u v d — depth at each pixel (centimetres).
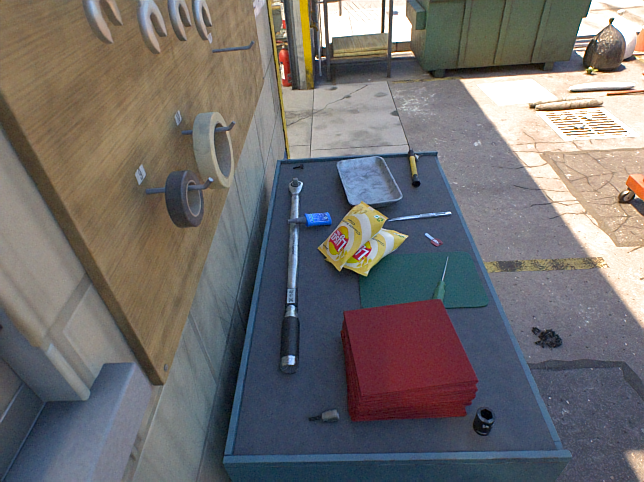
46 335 32.4
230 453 62.1
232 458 61.5
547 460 58.9
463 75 475.5
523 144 342.1
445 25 438.0
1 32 26.9
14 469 32.5
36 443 34.0
